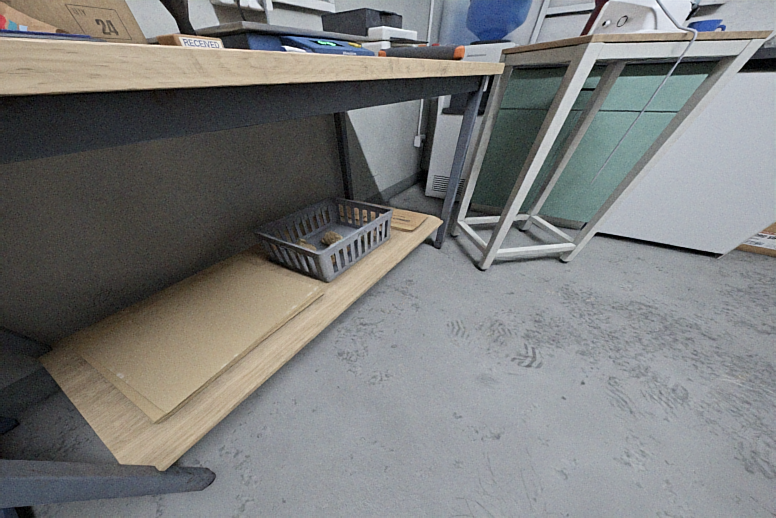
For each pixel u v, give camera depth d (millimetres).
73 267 679
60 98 184
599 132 1096
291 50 280
